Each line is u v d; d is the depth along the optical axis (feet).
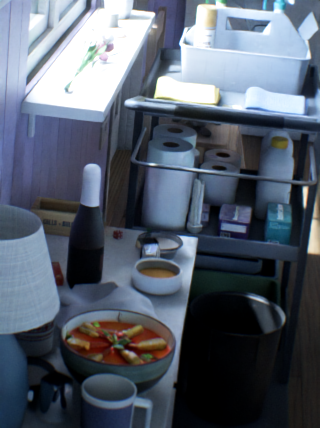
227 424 8.911
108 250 7.705
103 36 8.900
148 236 7.462
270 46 10.147
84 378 5.664
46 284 5.188
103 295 6.838
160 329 6.044
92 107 7.809
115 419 5.342
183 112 7.978
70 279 7.026
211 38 9.957
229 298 9.349
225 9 10.110
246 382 8.783
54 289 5.283
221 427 8.898
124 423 5.379
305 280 12.874
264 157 10.069
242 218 9.645
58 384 5.720
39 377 5.869
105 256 7.605
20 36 7.513
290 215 9.587
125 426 5.392
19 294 5.059
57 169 9.807
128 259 7.588
